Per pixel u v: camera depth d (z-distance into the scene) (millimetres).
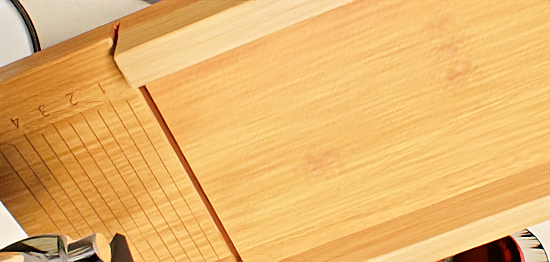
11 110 197
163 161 213
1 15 280
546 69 213
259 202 227
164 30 177
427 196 234
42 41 406
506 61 209
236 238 234
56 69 192
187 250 234
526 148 229
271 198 226
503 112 220
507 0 198
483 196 230
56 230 222
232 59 197
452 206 232
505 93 216
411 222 233
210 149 213
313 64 201
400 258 225
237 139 212
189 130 208
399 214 237
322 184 226
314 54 200
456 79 211
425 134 220
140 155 211
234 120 208
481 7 198
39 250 93
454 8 198
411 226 231
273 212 230
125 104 201
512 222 223
